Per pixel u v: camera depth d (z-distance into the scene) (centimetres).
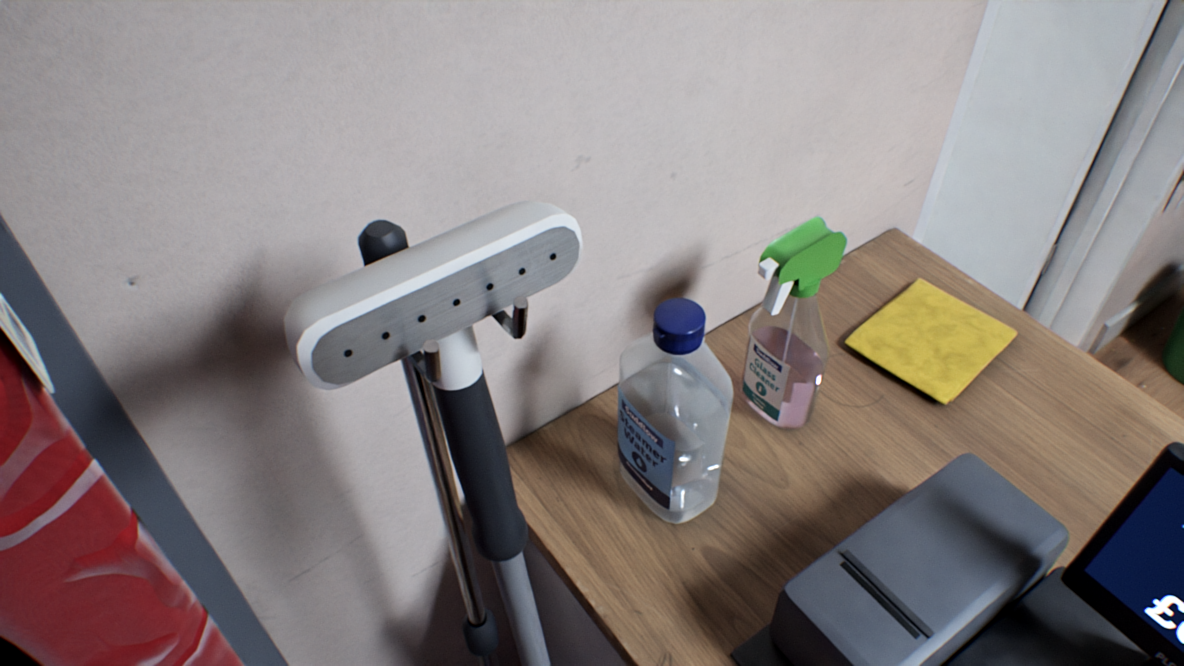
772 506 88.0
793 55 83.5
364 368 44.3
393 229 51.3
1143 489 63.6
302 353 42.1
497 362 84.3
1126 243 192.7
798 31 81.9
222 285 61.3
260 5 51.5
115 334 58.6
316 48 55.1
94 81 48.6
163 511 68.8
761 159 90.4
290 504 78.9
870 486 89.6
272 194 59.4
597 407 96.4
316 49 55.2
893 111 100.2
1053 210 198.6
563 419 95.3
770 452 92.4
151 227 55.7
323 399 73.5
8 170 48.7
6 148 47.9
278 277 63.6
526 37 64.0
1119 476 90.3
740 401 97.0
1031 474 90.5
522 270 47.2
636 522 86.7
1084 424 94.8
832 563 72.8
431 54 60.2
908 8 90.1
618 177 78.9
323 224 63.2
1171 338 217.3
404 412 80.6
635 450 83.3
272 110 55.8
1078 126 185.1
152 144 52.6
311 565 86.0
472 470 55.1
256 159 57.2
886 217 114.7
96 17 46.8
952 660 72.4
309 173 60.1
